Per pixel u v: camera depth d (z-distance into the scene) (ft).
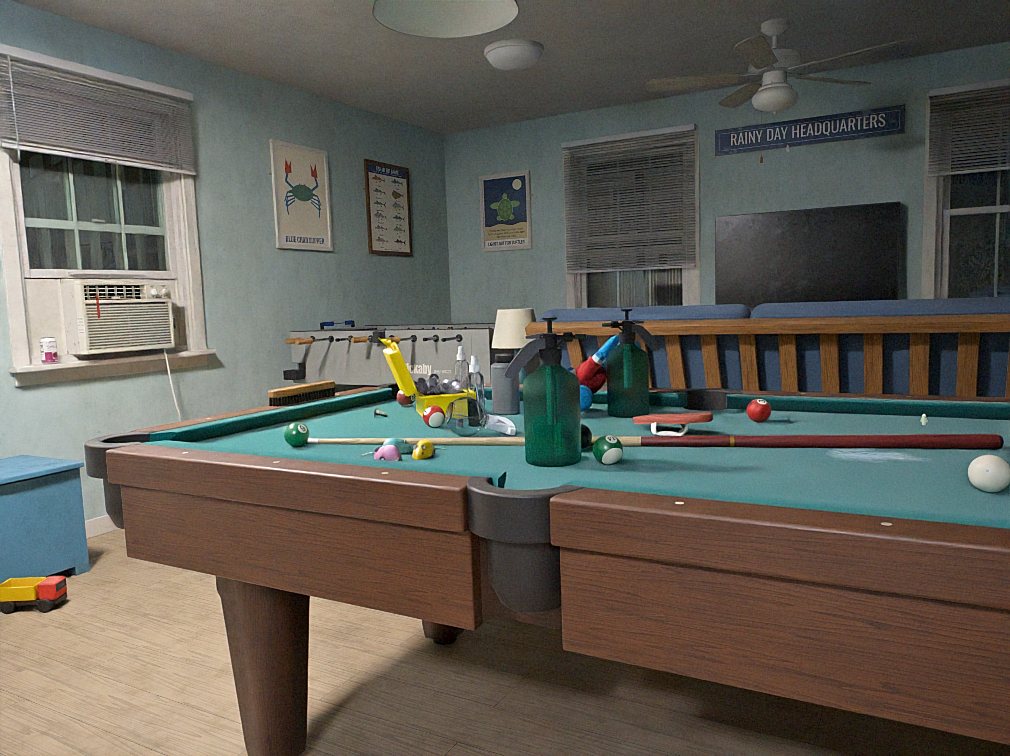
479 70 14.973
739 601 3.208
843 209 15.742
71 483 10.213
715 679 3.297
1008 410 5.709
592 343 10.657
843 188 15.974
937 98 14.864
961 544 2.714
